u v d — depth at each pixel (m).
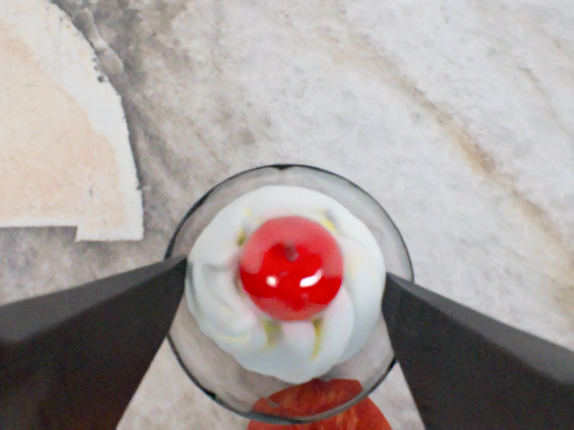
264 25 0.255
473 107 0.237
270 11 0.259
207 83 0.241
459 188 0.221
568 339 0.196
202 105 0.236
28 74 0.241
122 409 0.069
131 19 0.255
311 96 0.239
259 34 0.253
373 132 0.231
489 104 0.238
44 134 0.229
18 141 0.227
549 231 0.213
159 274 0.078
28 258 0.206
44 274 0.203
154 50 0.248
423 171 0.224
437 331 0.070
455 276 0.205
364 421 0.130
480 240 0.211
